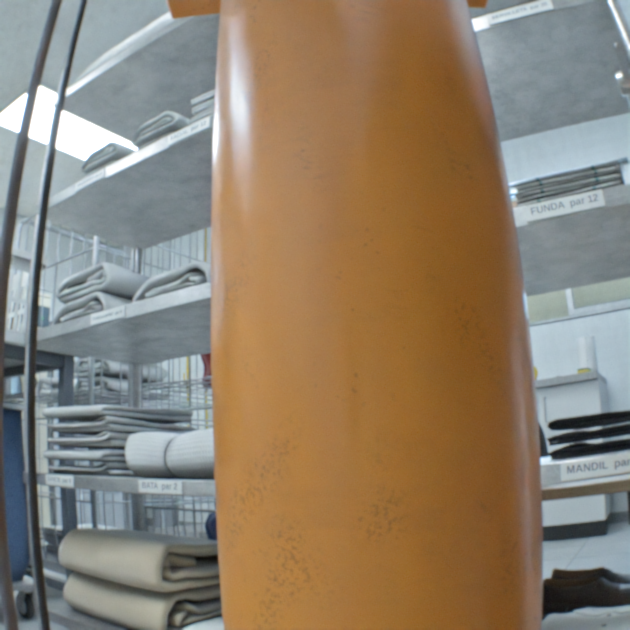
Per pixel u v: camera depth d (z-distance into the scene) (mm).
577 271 1064
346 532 163
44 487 3746
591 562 2242
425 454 166
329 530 164
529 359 200
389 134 190
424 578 158
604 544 2593
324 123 193
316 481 169
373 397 170
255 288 193
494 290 189
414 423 168
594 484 1149
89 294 1444
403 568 158
